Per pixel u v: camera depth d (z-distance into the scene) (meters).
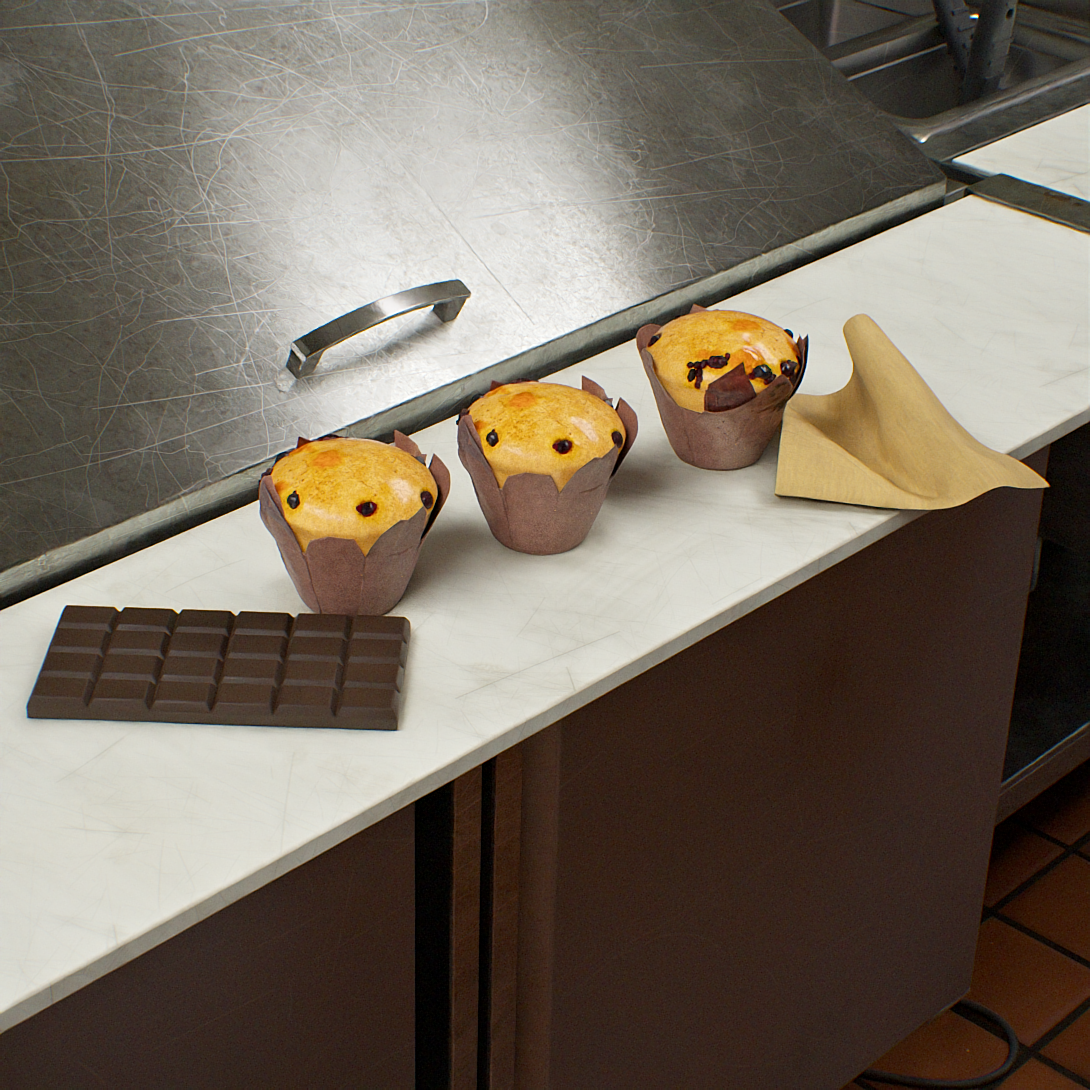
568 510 1.253
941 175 1.734
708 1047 1.779
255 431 1.337
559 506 1.249
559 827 1.526
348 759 1.108
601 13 1.708
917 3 2.327
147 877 1.028
